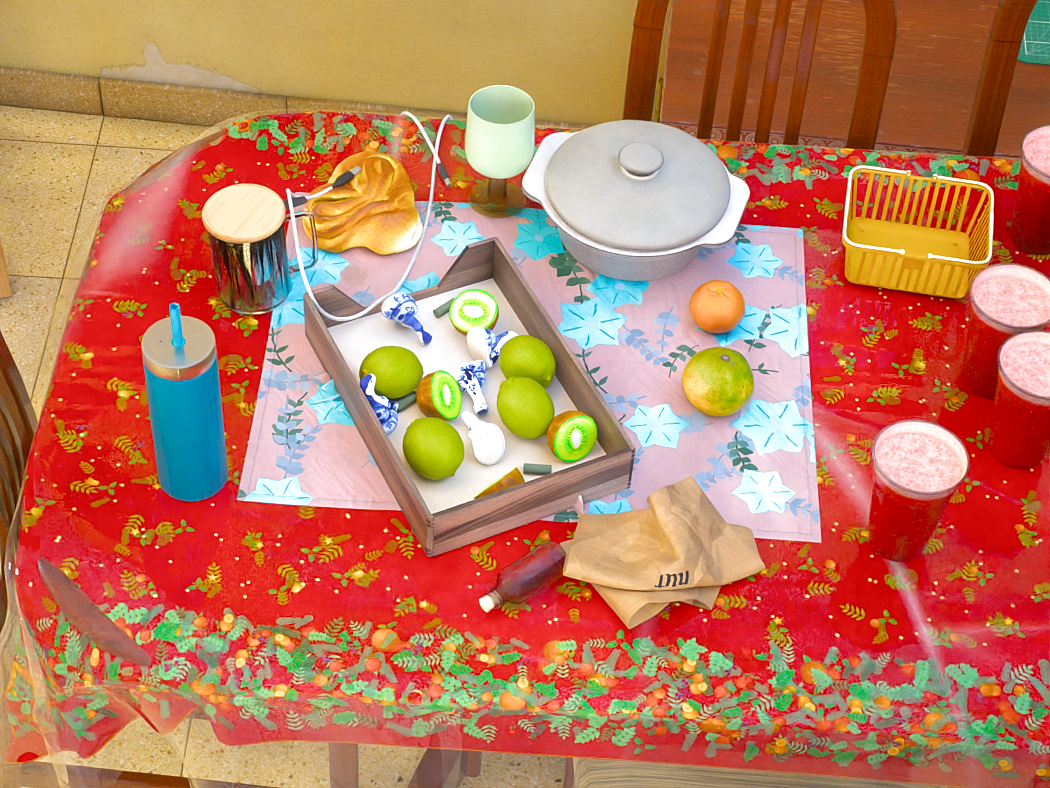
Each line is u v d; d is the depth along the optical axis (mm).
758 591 2143
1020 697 2071
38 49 3650
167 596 2098
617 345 2366
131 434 2245
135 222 2461
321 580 2126
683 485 2163
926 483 2090
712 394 2258
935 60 3107
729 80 3056
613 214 2367
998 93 2655
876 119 2634
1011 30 2598
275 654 2056
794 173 2578
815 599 2140
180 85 3680
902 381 2351
